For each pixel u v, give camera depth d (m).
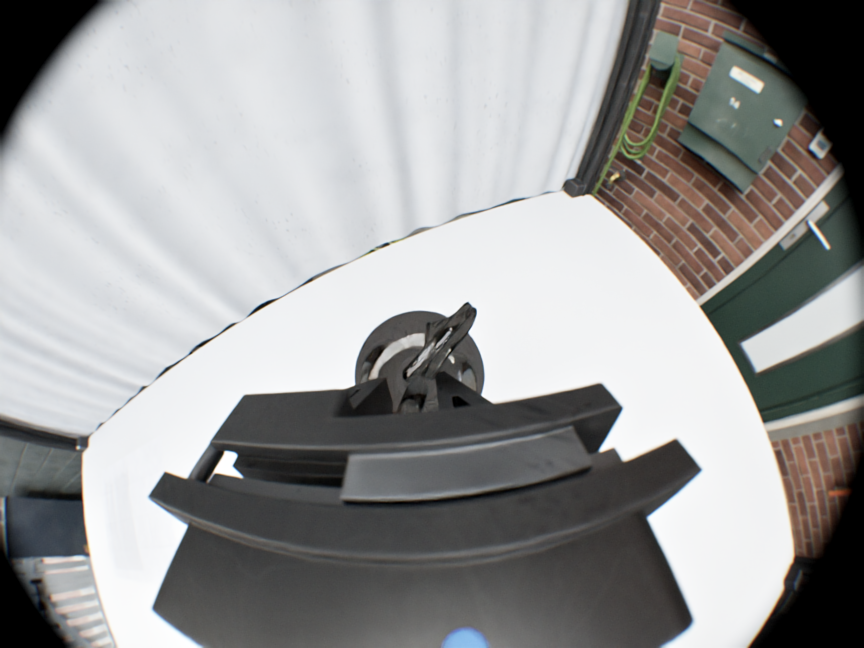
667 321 0.291
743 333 0.541
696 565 0.118
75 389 0.208
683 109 0.335
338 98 0.183
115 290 0.191
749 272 0.433
